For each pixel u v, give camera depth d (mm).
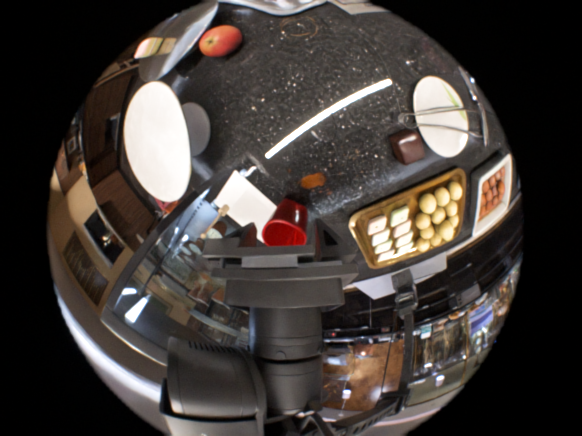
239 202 343
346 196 269
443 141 120
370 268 398
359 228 302
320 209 305
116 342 530
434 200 178
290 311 84
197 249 598
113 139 957
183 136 135
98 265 924
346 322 1856
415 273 483
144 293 1552
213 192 340
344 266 91
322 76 136
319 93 158
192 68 127
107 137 815
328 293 85
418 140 126
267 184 294
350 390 1284
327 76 134
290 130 211
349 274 88
